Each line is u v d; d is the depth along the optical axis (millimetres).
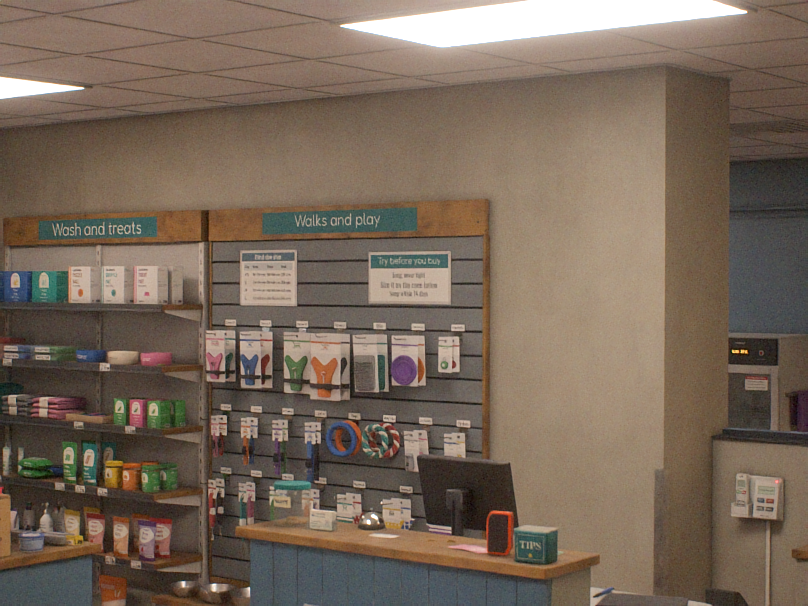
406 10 4767
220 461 7336
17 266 8239
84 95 6953
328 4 4693
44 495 8117
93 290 7528
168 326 7530
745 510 6088
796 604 5626
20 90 6664
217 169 7379
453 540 4537
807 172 10080
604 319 6082
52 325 8065
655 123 5937
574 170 6161
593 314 6113
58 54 5718
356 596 4558
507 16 4811
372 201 6797
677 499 6019
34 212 8217
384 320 6719
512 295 6348
